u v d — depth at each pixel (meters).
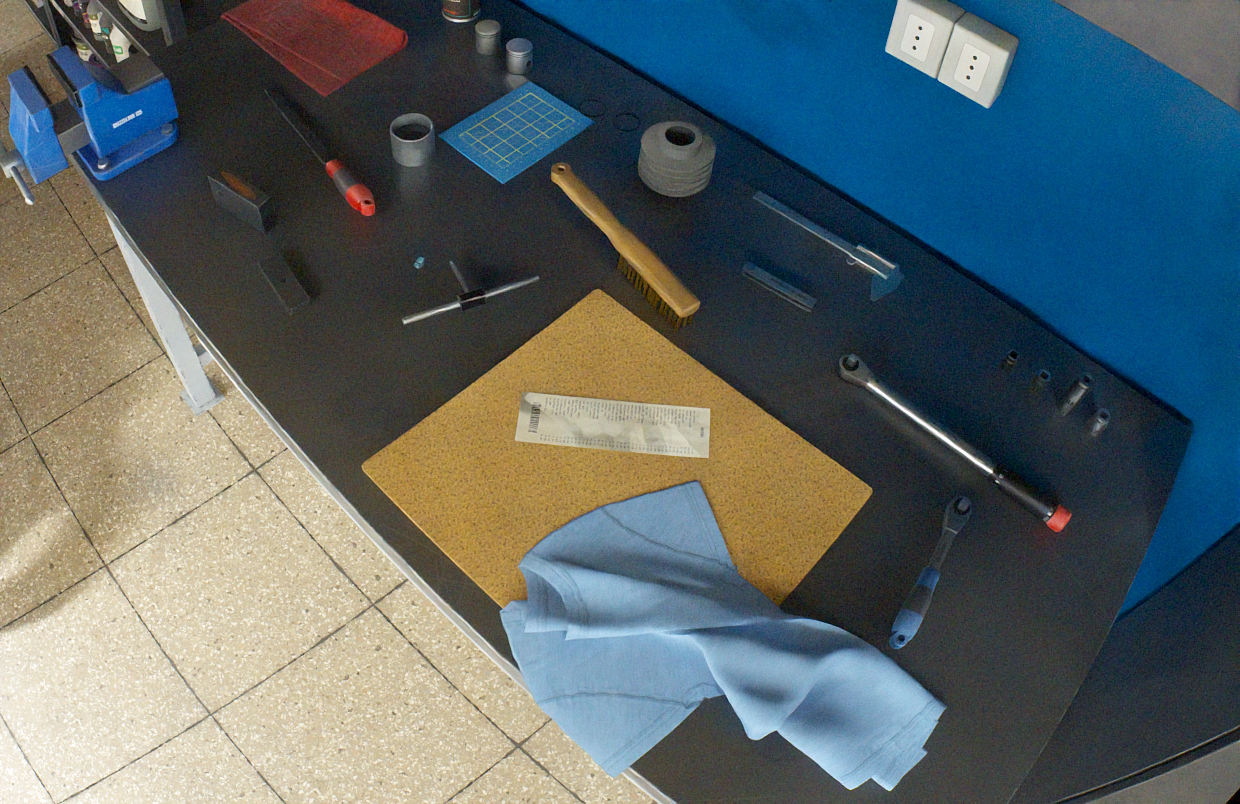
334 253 1.111
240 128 1.295
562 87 1.360
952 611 0.711
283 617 1.491
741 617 0.713
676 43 1.316
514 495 0.852
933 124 1.024
